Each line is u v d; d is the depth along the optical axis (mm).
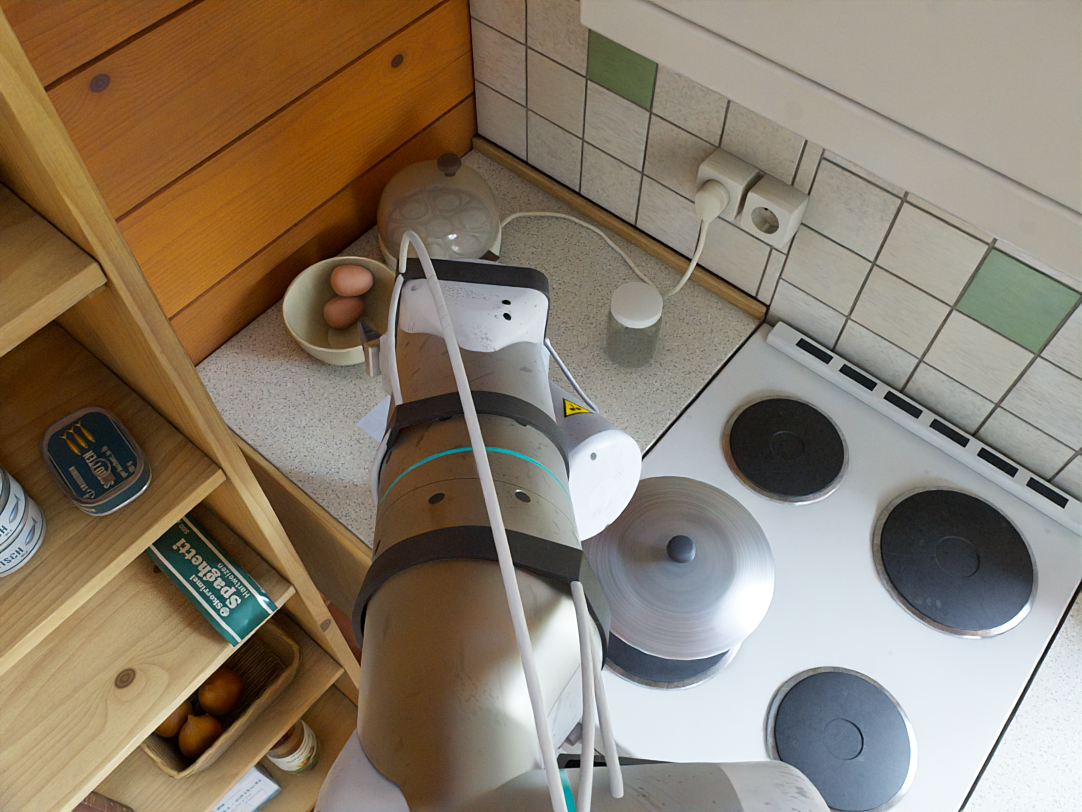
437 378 510
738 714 966
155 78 913
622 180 1262
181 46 916
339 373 1197
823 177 1027
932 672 992
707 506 947
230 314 1204
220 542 1130
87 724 1009
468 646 346
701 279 1274
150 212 1004
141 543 813
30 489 833
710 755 943
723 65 418
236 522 1059
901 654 1002
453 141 1385
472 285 590
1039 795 923
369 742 335
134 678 1038
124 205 970
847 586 1045
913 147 381
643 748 946
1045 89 328
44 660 1047
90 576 788
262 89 1032
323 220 1248
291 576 1074
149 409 881
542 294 601
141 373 795
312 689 1370
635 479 720
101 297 683
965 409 1121
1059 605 1034
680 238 1264
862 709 962
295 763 1602
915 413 1147
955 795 923
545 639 358
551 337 1233
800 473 1115
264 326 1238
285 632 1325
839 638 1012
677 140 1140
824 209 1058
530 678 286
